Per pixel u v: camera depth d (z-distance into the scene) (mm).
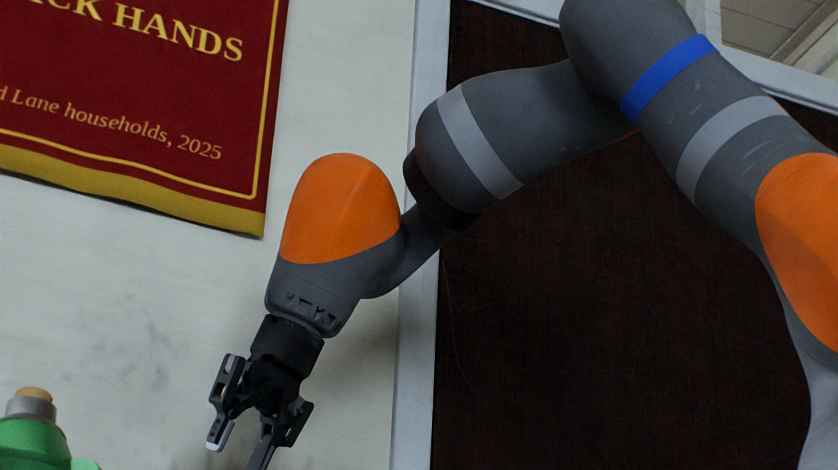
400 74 2669
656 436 2556
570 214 2678
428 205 2110
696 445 2577
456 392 2457
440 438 2413
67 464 1977
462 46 2745
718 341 2680
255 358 2091
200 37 2540
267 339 2095
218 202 2429
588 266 2647
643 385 2588
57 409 2213
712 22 3086
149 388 2275
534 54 2796
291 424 2140
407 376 2418
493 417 2462
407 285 2485
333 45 2644
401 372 2417
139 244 2364
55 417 2041
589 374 2559
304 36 2630
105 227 2355
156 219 2391
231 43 2557
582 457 2490
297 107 2567
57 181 2345
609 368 2578
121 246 2352
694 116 1917
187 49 2521
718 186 1886
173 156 2430
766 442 2629
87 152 2384
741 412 2636
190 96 2487
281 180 2499
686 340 2657
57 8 2463
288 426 2153
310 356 2103
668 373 2616
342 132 2578
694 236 2756
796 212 1773
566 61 2117
